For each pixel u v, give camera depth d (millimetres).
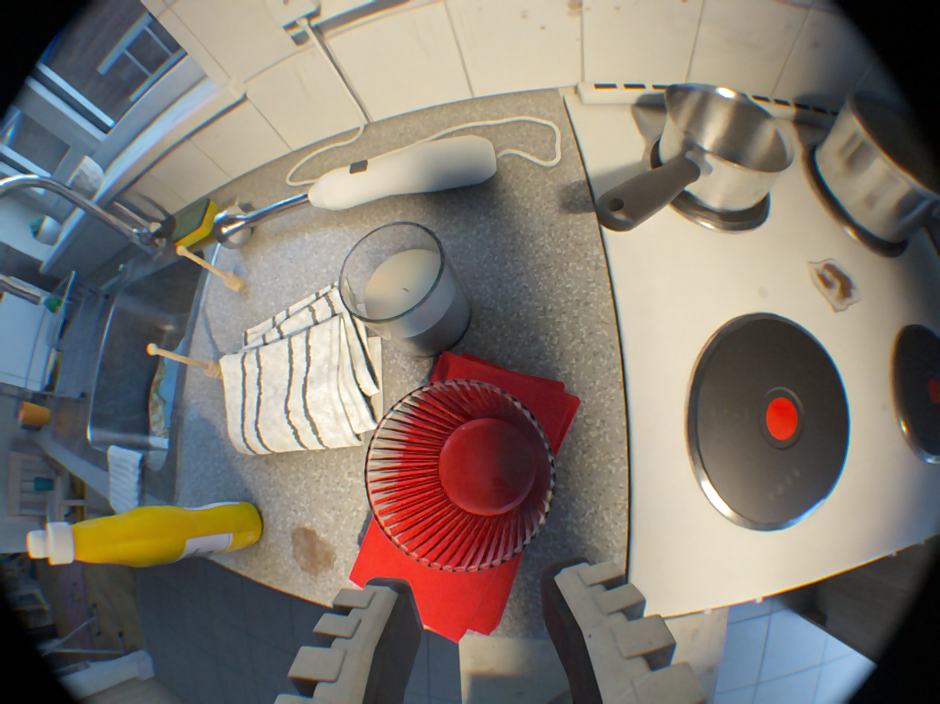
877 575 394
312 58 303
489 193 333
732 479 205
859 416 181
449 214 337
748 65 246
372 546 227
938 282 163
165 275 520
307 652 51
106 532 143
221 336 381
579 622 57
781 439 201
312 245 376
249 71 298
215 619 1206
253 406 295
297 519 288
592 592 64
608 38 274
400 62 327
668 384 247
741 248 256
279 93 345
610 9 236
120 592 1437
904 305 180
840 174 198
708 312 252
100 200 406
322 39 279
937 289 163
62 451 502
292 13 203
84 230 502
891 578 346
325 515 283
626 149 315
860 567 463
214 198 498
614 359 260
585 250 291
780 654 624
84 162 370
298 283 365
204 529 226
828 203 230
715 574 193
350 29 274
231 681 1082
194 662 1156
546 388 230
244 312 379
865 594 411
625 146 316
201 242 461
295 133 422
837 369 200
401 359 305
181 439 358
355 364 286
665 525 218
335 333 293
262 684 1051
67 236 466
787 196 252
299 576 272
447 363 251
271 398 292
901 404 161
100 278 629
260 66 296
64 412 547
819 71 203
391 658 56
